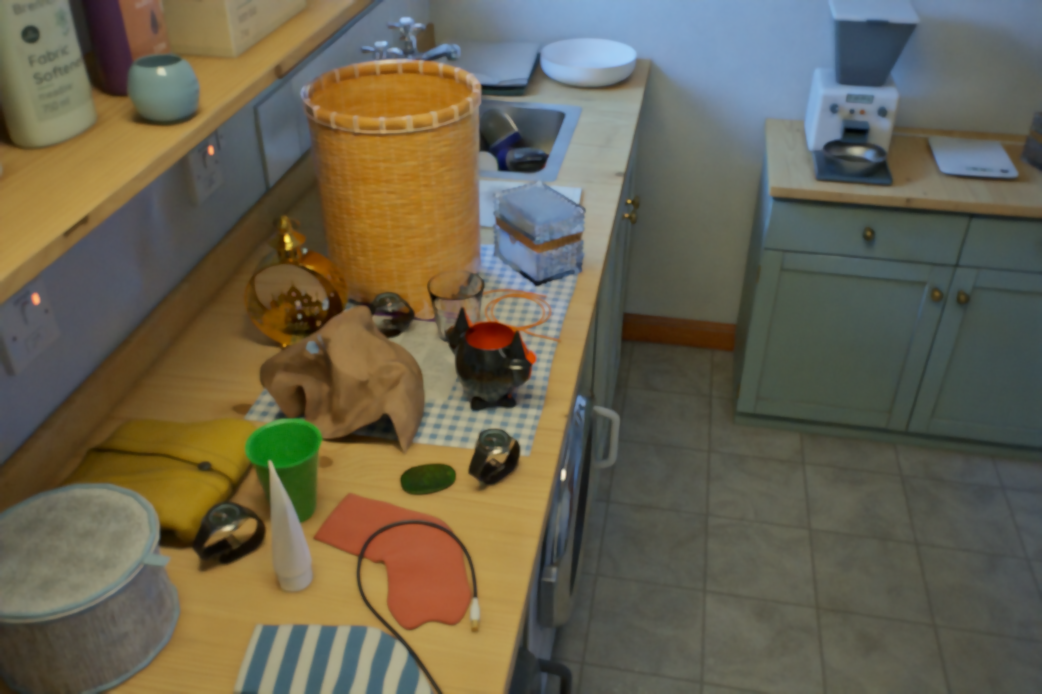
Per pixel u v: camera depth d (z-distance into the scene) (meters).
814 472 2.522
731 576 2.221
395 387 1.210
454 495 1.143
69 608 0.849
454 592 1.013
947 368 2.434
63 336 1.186
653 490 2.461
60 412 1.176
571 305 1.505
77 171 0.877
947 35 2.384
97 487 0.978
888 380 2.486
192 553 1.064
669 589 2.187
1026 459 2.569
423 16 2.541
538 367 1.361
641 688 1.968
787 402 2.577
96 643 0.887
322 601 1.008
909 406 2.510
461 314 1.256
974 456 2.581
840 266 2.326
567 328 1.449
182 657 0.949
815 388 2.542
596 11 2.508
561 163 1.964
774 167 2.300
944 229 2.225
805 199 2.247
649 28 2.507
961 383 2.451
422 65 1.477
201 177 1.452
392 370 1.235
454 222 1.407
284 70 1.171
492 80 2.309
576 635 2.078
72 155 0.907
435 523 1.092
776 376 2.544
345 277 1.454
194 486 1.087
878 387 2.504
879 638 2.078
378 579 1.033
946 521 2.376
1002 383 2.429
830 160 2.238
